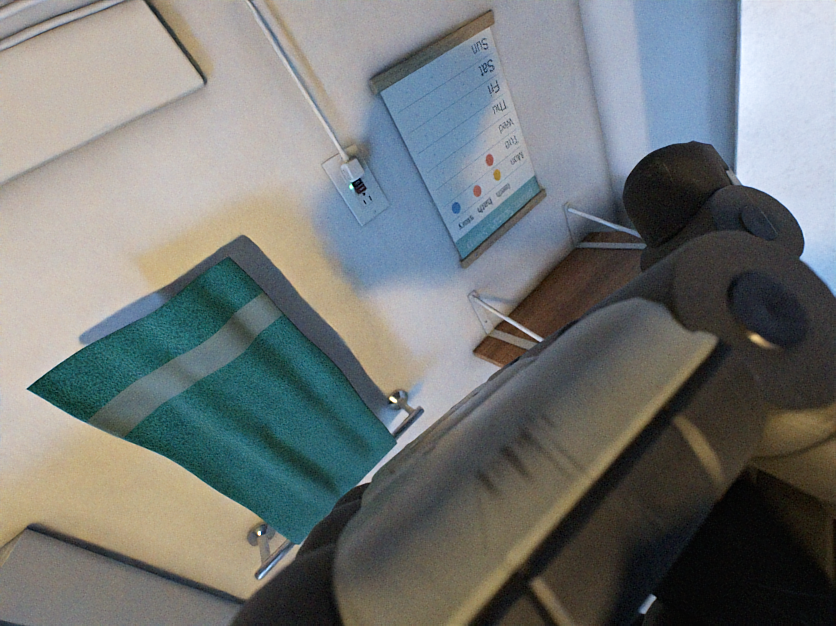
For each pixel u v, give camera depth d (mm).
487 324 798
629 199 103
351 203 554
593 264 823
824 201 410
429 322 707
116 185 401
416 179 613
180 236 445
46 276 387
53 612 384
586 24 742
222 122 441
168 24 393
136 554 506
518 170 735
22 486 418
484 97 644
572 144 820
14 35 318
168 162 421
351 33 500
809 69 345
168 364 396
